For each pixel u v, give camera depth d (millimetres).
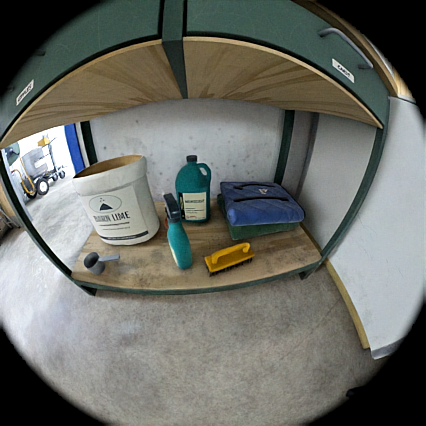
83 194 363
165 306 488
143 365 265
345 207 423
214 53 109
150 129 588
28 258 473
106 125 520
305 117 586
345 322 298
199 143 668
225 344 363
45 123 156
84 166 613
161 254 515
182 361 304
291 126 586
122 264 461
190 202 590
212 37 75
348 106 147
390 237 187
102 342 296
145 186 464
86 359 198
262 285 562
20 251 480
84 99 169
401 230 139
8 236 533
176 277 439
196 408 136
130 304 472
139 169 405
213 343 368
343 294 408
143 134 597
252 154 729
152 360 291
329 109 247
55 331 222
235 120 607
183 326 423
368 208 298
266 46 82
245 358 308
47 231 758
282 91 248
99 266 399
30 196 1275
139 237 514
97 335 313
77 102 164
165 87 279
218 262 440
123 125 545
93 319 367
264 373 242
